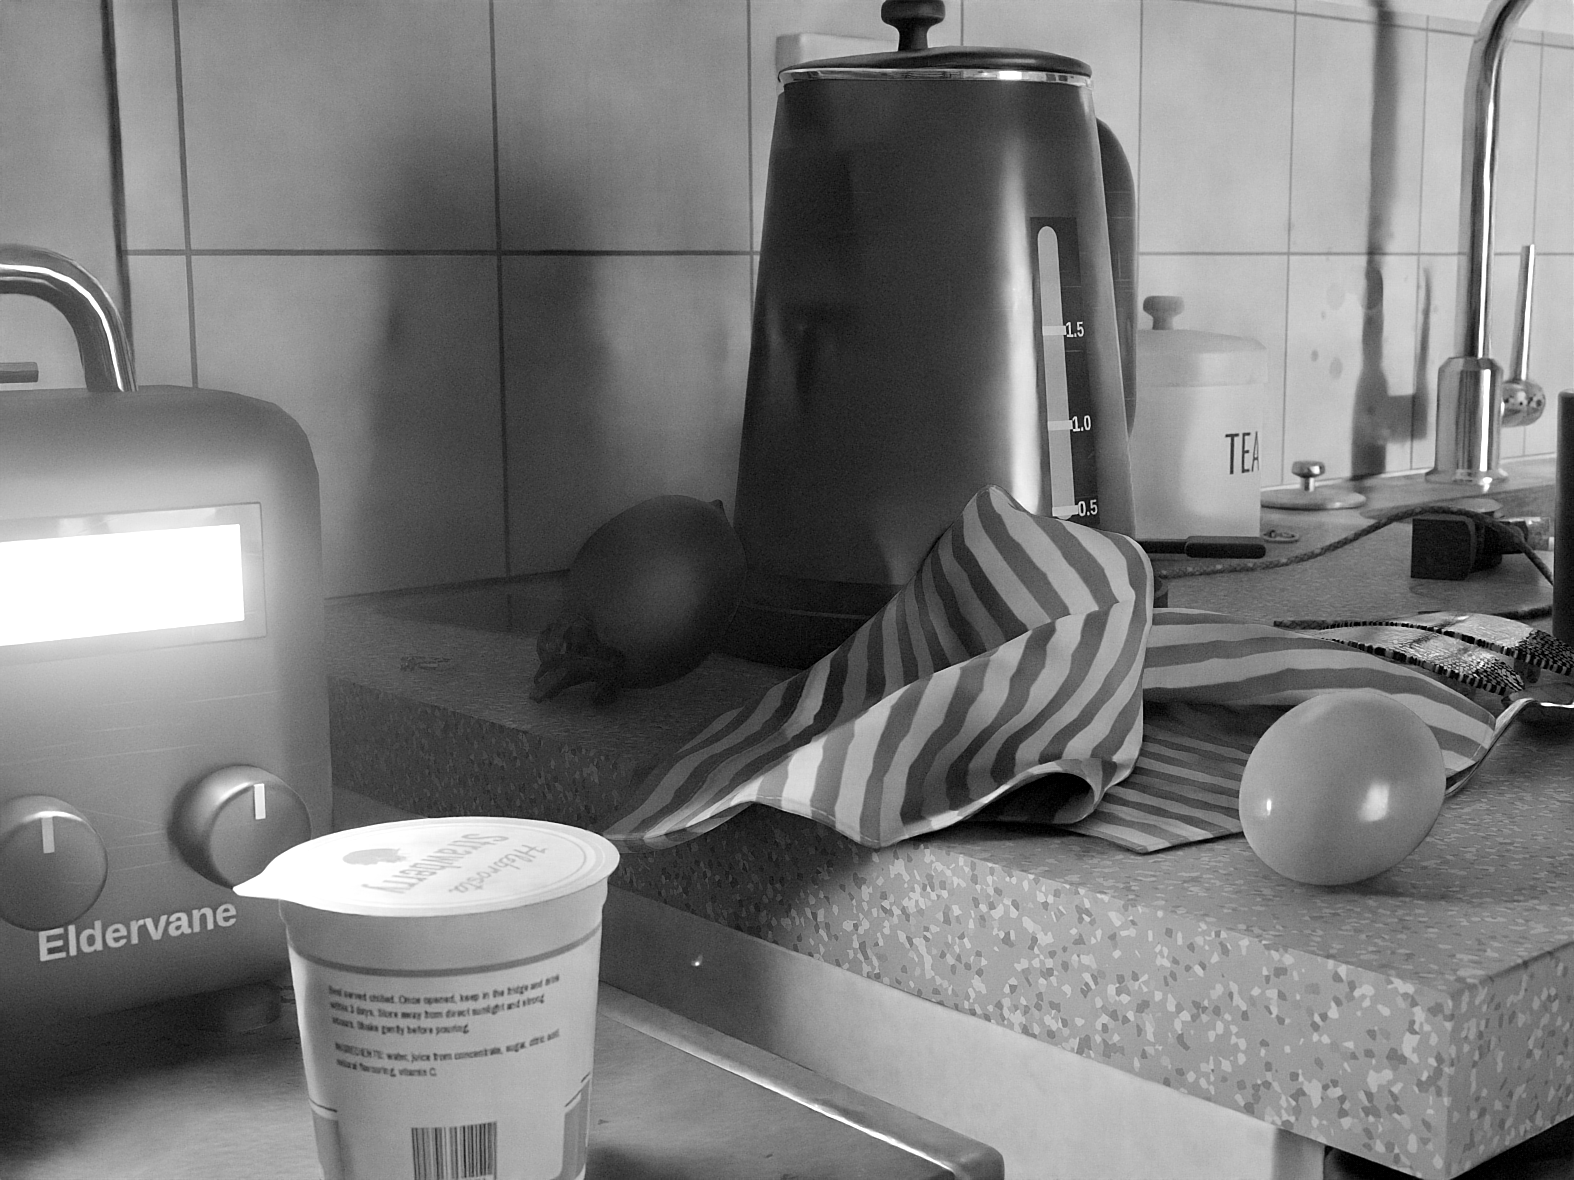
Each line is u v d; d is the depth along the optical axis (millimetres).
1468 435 1346
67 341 834
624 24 983
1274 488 1376
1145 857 502
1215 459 1019
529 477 976
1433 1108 411
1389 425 1440
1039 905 487
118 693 462
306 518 485
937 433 724
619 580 674
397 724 710
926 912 518
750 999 576
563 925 387
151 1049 491
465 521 956
